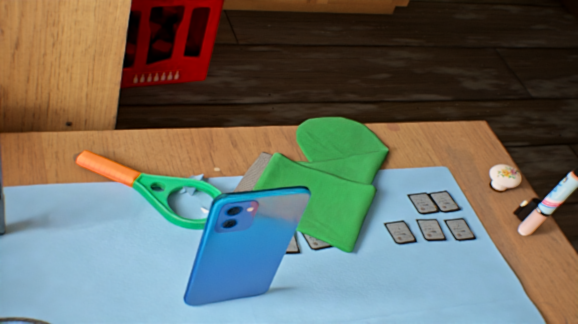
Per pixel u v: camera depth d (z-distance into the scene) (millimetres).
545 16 2945
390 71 2453
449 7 2833
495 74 2575
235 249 618
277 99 2227
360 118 2248
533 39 2798
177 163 798
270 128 870
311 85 2310
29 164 753
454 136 933
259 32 2451
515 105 2469
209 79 2224
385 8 2678
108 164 755
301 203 594
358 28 2594
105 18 757
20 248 679
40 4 725
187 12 1984
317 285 721
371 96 2335
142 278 685
